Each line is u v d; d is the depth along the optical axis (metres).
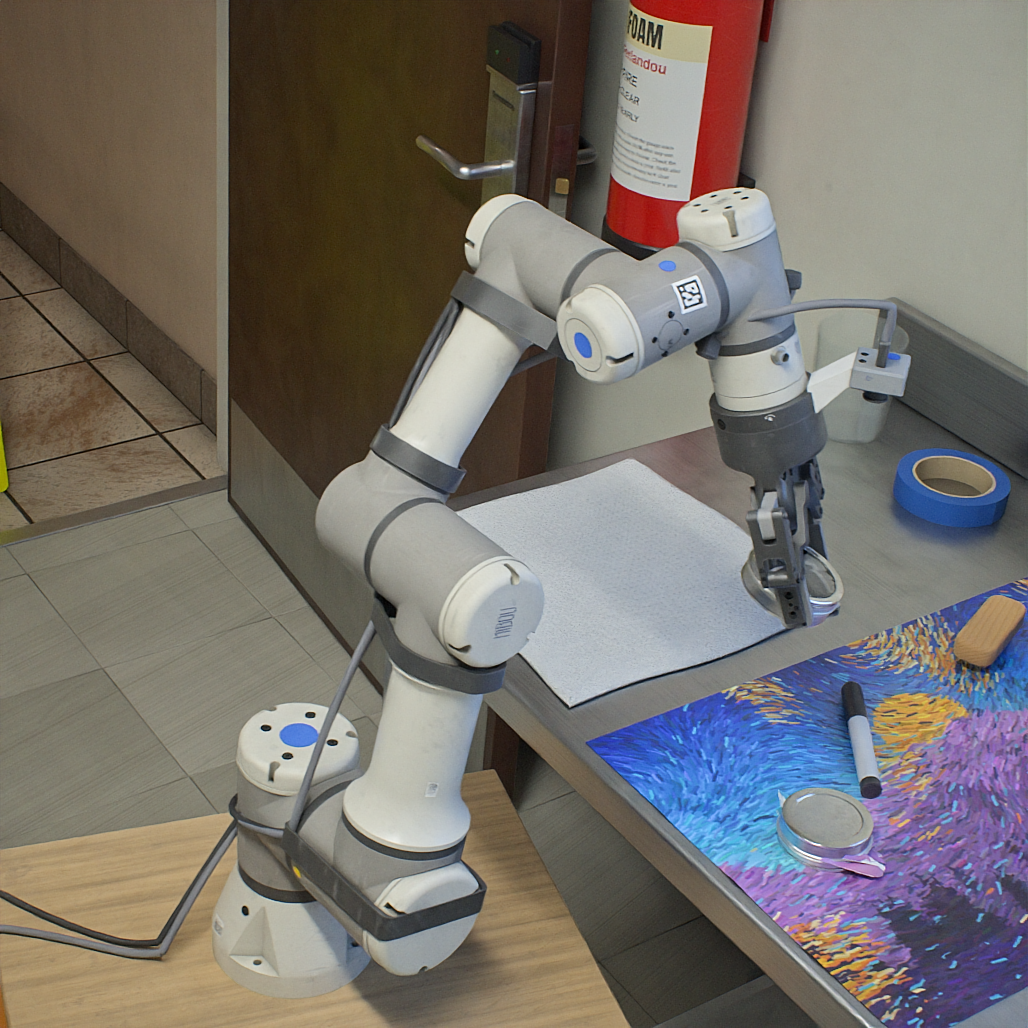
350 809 1.365
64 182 4.128
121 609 3.267
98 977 1.519
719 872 1.480
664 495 1.934
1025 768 1.613
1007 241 2.000
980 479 1.993
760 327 1.303
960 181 2.034
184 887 1.610
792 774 1.585
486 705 2.764
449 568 1.274
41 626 3.210
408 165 2.641
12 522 3.468
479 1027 1.503
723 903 1.467
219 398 3.609
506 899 1.626
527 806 2.915
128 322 4.000
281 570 3.400
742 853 1.499
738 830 1.522
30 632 3.194
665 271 1.263
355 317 2.896
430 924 1.371
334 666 3.175
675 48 2.119
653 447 2.026
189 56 3.482
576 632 1.727
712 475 1.986
